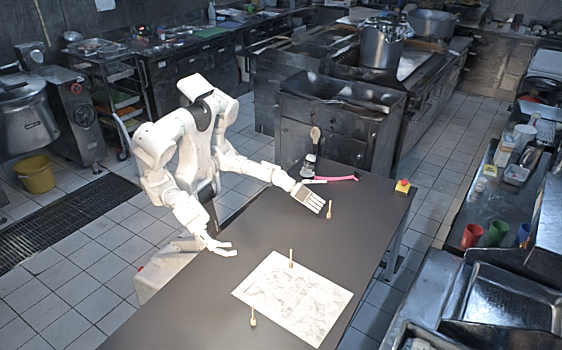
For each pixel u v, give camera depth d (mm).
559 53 3750
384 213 2014
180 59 4037
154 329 1424
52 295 2480
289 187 1887
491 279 1503
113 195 3361
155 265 2216
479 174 2152
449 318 1361
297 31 4562
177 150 4002
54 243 2858
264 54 3769
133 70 3554
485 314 1379
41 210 3162
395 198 2124
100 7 3803
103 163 3761
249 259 1720
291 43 4260
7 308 2389
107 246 2848
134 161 3436
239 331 1426
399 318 1369
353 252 1775
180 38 4216
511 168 2162
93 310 2397
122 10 4013
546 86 3512
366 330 2335
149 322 1447
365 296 2541
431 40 4177
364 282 1632
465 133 4503
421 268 1565
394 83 3177
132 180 3541
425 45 4227
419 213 3267
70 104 3122
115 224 3046
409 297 1445
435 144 4269
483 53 5140
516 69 5024
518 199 1971
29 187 3279
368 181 2251
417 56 3891
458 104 5195
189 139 1603
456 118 4833
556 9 4956
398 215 2004
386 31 3317
